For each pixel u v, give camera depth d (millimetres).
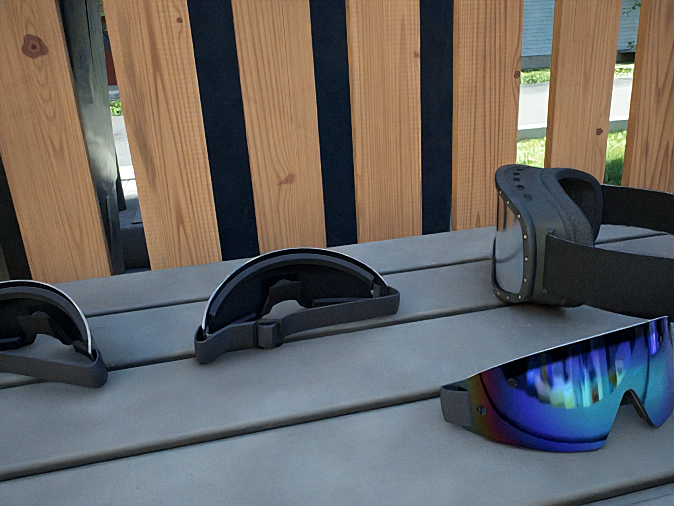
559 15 740
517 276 453
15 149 636
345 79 911
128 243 2275
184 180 691
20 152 638
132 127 658
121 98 646
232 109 893
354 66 694
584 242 419
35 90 622
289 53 672
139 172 676
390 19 687
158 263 715
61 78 625
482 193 790
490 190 791
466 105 744
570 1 733
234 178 939
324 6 859
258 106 683
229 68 867
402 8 686
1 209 876
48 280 689
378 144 732
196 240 717
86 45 1014
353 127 726
